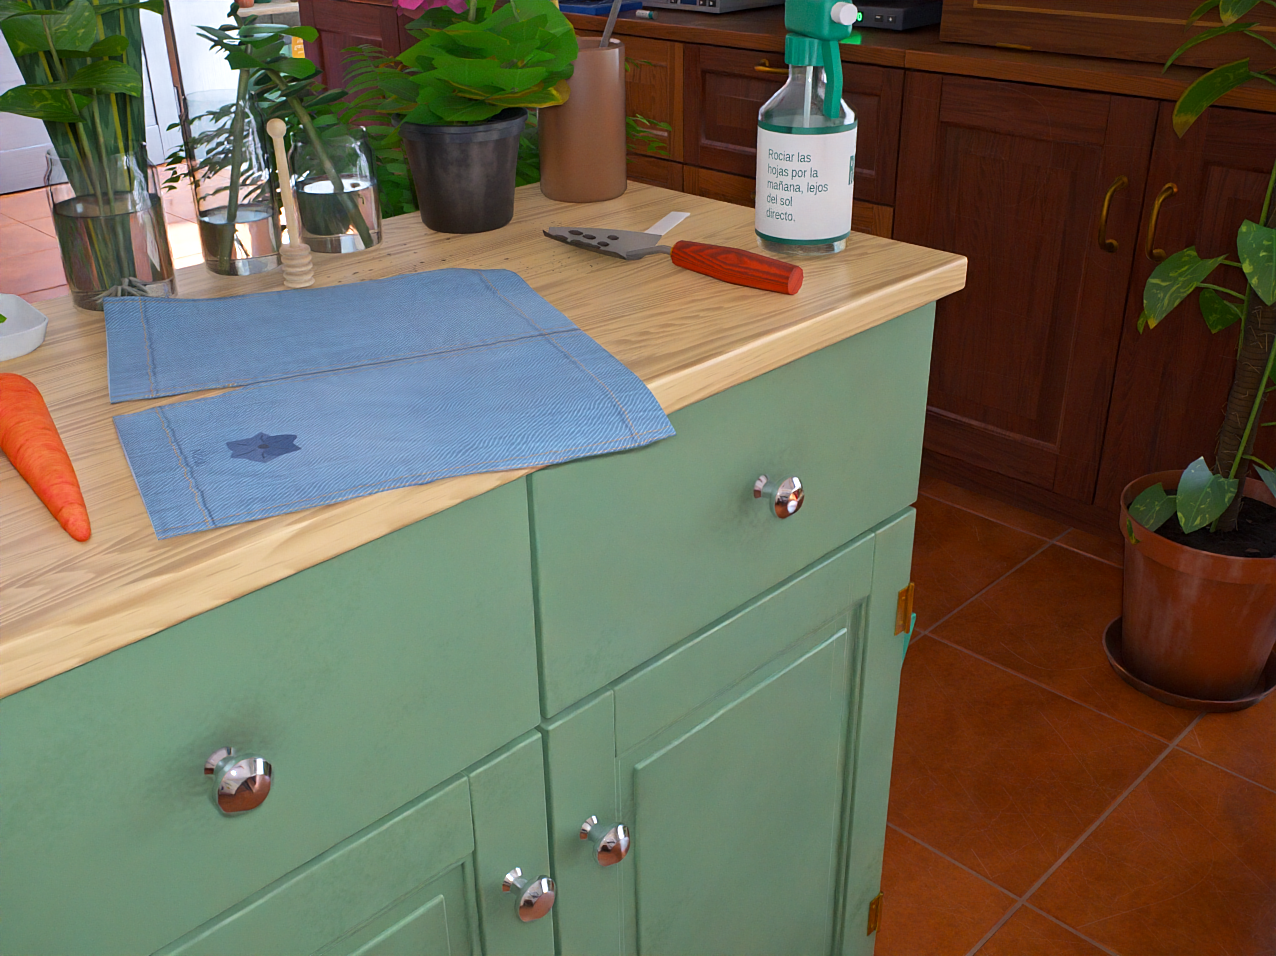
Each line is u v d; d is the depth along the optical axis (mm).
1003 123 1963
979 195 2035
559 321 782
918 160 2092
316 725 625
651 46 2430
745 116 2323
